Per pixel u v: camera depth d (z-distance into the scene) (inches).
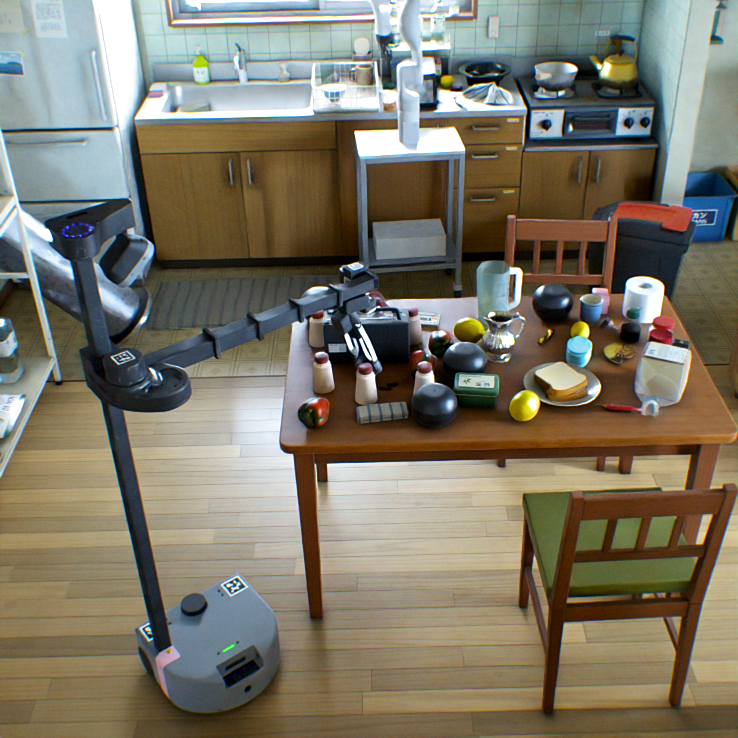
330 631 113.15
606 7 181.43
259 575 120.84
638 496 85.59
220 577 120.69
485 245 184.78
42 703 105.61
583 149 173.96
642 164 176.13
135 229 176.79
